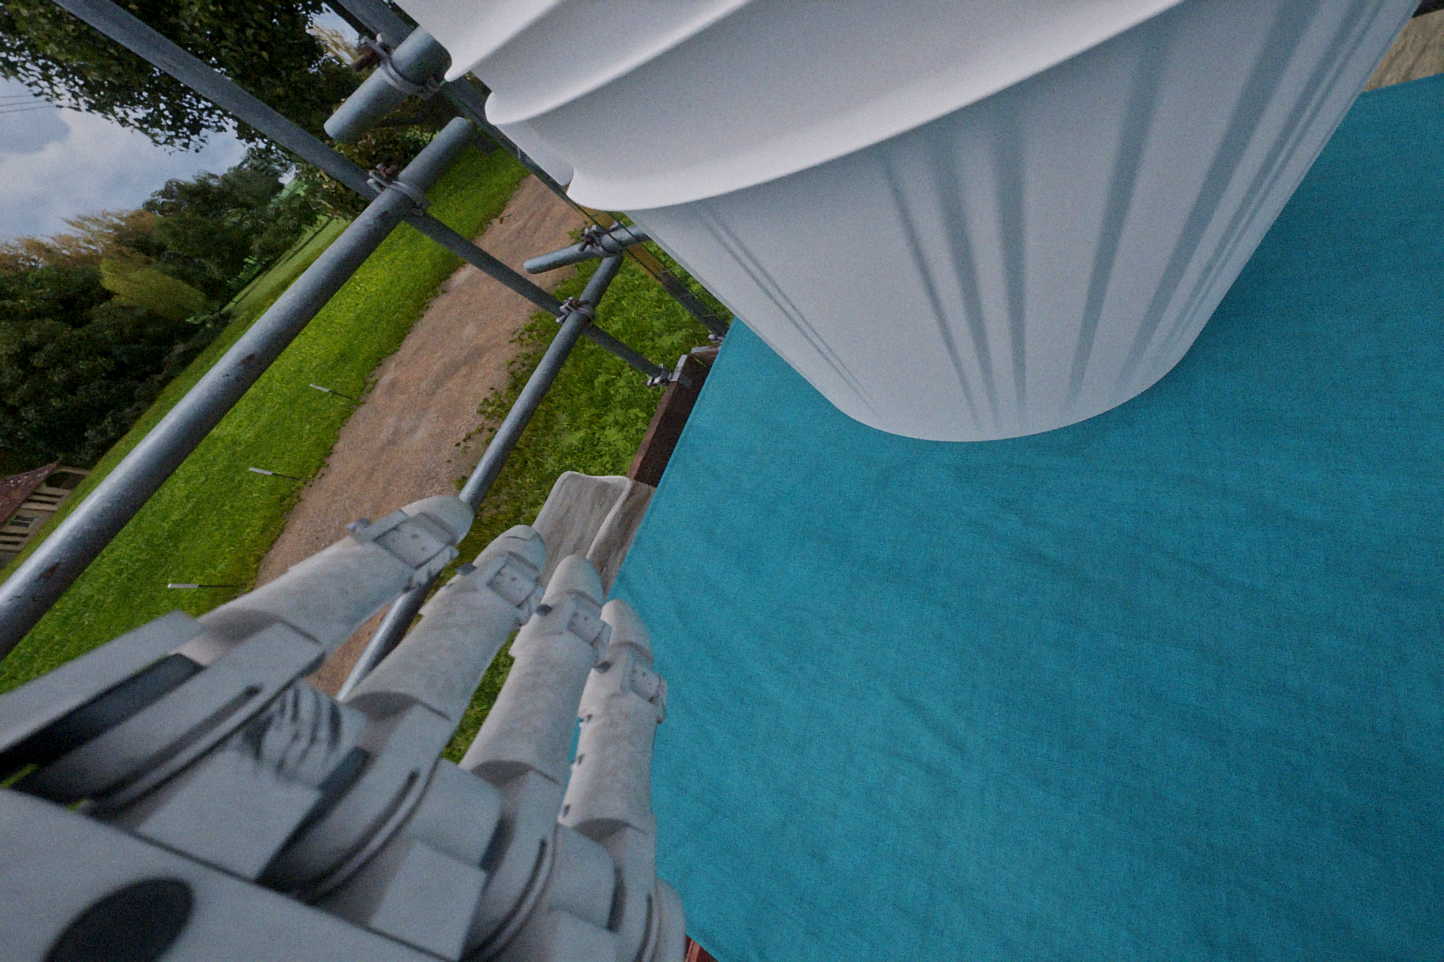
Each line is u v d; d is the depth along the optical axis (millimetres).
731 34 93
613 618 119
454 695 60
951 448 324
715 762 291
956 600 274
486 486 978
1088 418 291
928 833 228
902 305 174
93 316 43258
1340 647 197
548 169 199
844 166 118
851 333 203
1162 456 262
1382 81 2071
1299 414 243
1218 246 166
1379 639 193
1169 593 231
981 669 251
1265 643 208
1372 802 174
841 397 313
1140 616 232
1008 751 229
